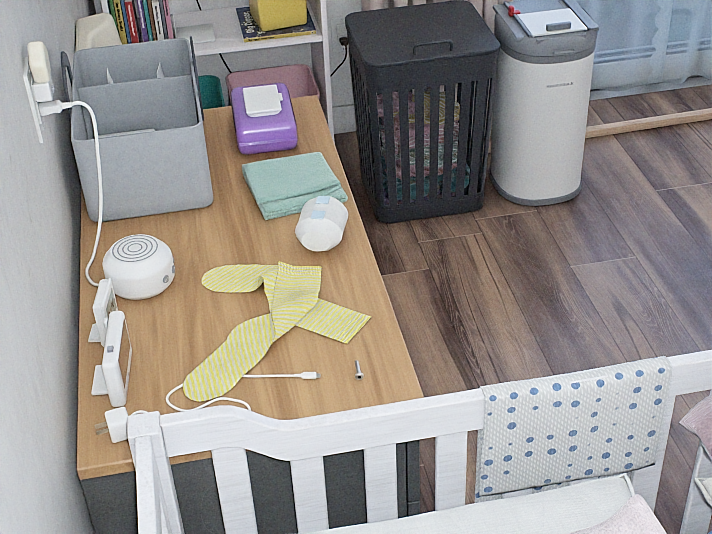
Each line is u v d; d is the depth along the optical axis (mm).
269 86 2119
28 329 1319
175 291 1730
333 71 3498
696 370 1451
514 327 2795
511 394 1406
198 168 1866
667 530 2258
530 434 1457
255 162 1976
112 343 1507
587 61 2991
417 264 3027
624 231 3115
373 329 1636
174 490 1406
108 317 1603
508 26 2990
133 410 1516
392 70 2865
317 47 3246
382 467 1449
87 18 2504
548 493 1310
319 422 1379
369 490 1471
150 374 1575
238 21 3185
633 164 3400
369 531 1267
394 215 3171
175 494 1413
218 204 1926
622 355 2694
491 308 2860
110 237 1857
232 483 1411
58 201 1766
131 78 2126
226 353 1602
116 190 1860
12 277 1266
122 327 1544
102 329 1603
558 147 3120
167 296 1720
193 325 1660
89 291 1738
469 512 1283
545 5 3090
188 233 1858
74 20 2511
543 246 3072
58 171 1823
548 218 3181
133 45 2087
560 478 1523
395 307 2879
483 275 2975
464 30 2989
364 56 2884
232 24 3181
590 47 2968
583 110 3089
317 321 1652
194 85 1938
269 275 1716
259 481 1521
